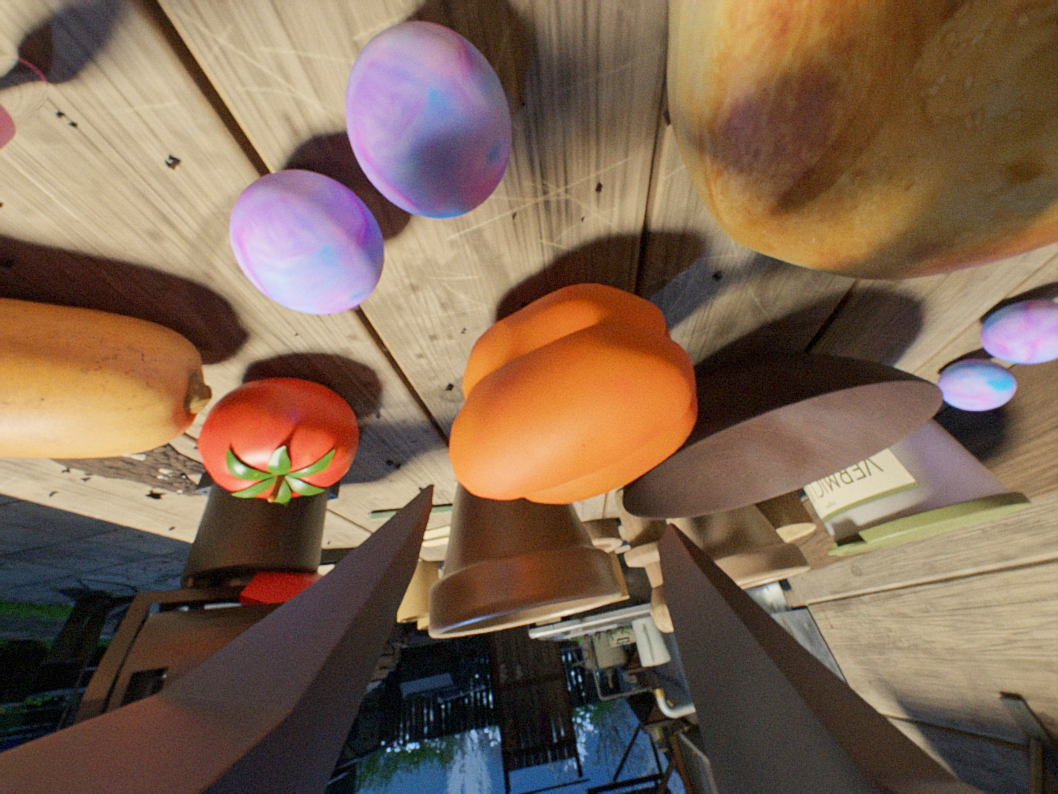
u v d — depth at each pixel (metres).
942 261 0.116
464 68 0.070
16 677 3.428
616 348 0.109
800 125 0.075
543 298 0.129
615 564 0.545
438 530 0.370
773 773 0.066
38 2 0.072
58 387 0.098
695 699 0.087
